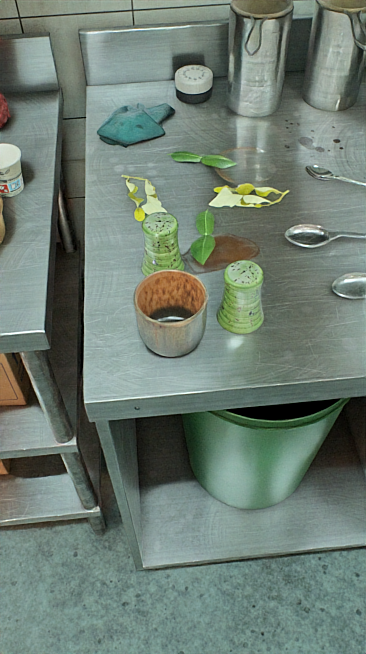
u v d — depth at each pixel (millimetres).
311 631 1293
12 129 1006
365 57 961
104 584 1365
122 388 666
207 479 1276
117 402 661
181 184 899
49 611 1331
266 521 1309
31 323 730
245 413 1483
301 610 1320
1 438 1054
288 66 1096
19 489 1339
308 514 1317
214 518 1316
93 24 1029
